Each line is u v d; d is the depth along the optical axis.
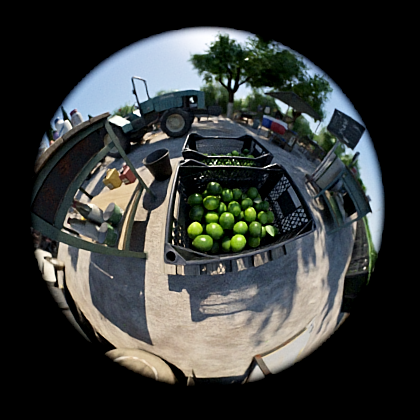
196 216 0.370
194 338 0.183
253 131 2.151
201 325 0.265
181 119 1.262
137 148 1.673
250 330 0.194
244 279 0.444
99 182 1.136
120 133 0.978
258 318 0.251
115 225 0.383
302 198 0.233
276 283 0.384
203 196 0.462
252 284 0.417
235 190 0.463
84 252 0.377
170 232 0.198
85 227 0.183
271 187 0.441
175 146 1.343
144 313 0.263
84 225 0.179
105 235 0.261
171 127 1.384
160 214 0.694
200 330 0.236
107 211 0.333
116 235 0.339
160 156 0.846
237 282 0.438
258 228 0.334
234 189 0.472
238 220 0.441
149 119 1.275
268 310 0.273
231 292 0.404
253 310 0.303
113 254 0.243
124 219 0.405
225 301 0.372
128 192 0.512
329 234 0.445
